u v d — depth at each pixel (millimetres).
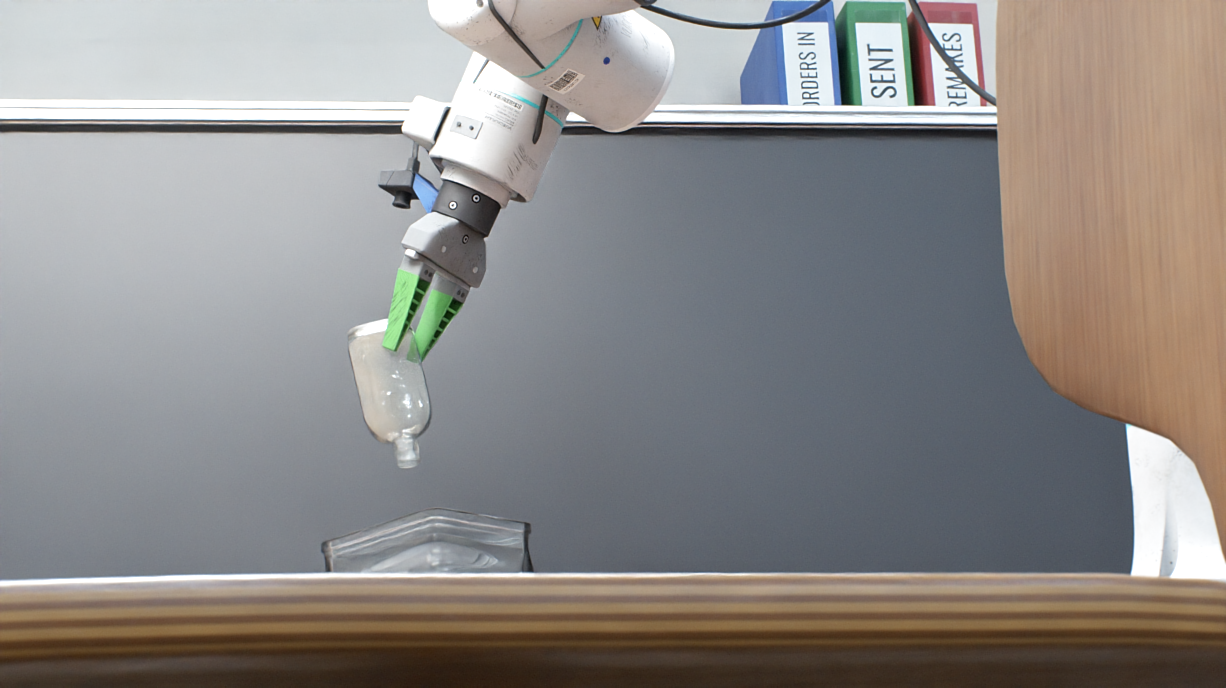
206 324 2949
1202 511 1779
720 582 501
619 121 2490
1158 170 855
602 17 2434
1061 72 923
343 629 484
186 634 480
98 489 2882
